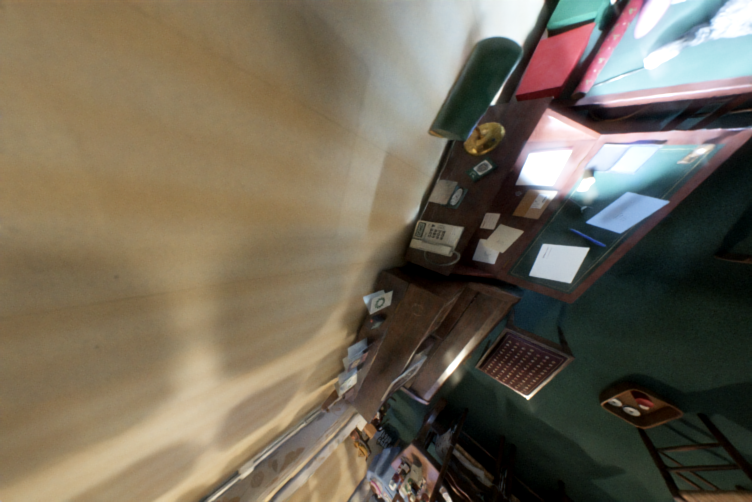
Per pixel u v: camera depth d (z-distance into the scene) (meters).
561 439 1.556
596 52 0.683
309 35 0.318
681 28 0.575
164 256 0.339
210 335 0.485
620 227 0.681
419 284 0.829
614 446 1.353
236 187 0.359
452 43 0.526
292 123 0.367
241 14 0.260
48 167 0.223
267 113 0.333
